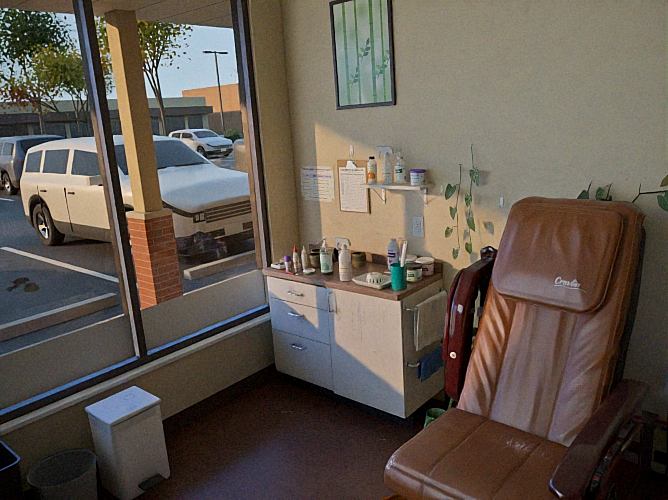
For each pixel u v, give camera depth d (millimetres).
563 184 2520
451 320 2134
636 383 1787
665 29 2136
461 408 2050
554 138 2500
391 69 2954
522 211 2074
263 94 3351
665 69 2165
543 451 1754
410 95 2932
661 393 2447
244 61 3274
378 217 3256
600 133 2370
